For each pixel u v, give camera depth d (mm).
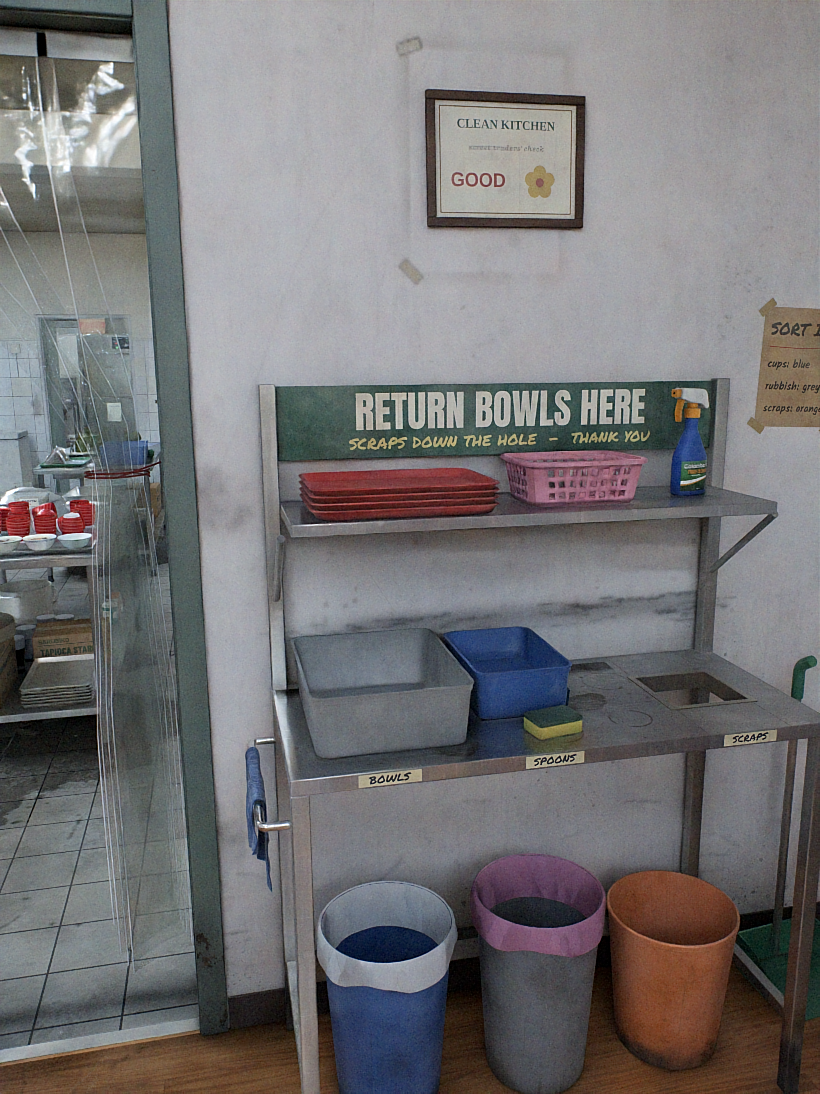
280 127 1695
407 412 1838
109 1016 2100
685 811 2204
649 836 2218
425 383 1859
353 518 1595
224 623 1866
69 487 10757
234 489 1814
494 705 1699
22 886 2628
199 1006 2031
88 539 3402
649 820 2208
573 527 2001
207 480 1798
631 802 2186
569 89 1803
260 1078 1915
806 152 1945
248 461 1809
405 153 1756
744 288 1977
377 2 1689
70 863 2747
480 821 2101
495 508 1719
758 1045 1996
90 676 3628
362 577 1913
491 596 1990
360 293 1792
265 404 1751
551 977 1777
